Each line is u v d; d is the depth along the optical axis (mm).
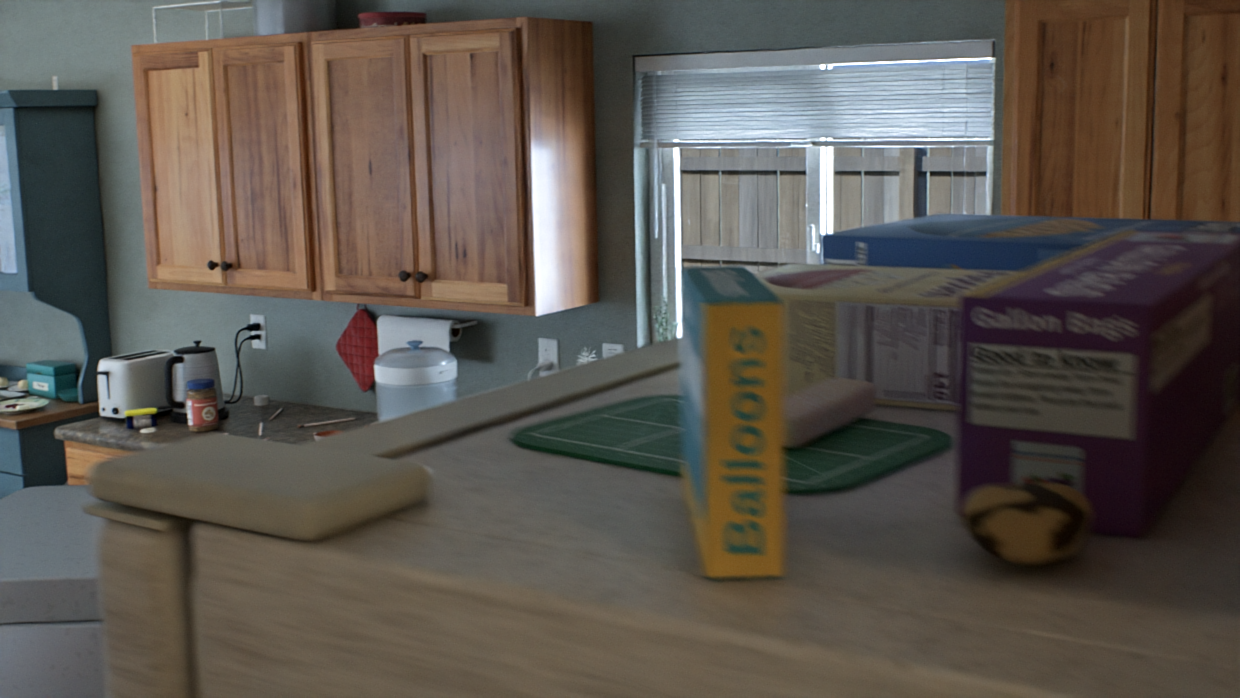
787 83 3555
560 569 468
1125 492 485
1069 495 456
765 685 404
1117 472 485
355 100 3901
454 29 3695
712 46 3635
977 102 3297
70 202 4933
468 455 629
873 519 517
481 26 3647
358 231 3967
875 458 598
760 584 451
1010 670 375
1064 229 916
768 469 447
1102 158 2842
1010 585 442
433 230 3817
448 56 3703
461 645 465
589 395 795
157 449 582
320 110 3967
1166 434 512
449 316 4246
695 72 3760
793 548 485
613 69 3806
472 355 4220
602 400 743
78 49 4994
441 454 632
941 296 703
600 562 475
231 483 525
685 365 521
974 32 3262
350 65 3892
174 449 582
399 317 4225
